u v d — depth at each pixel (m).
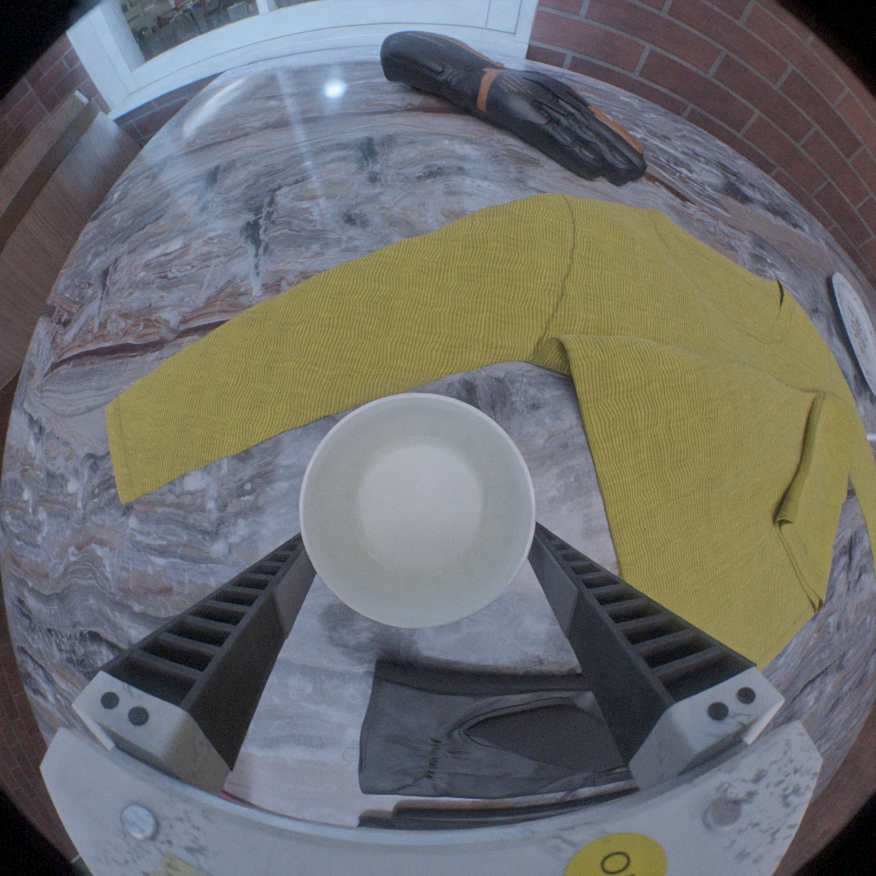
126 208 0.216
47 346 0.192
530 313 0.196
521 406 0.196
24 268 0.179
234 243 0.207
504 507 0.147
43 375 0.188
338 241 0.208
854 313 0.234
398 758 0.150
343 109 0.236
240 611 0.071
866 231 0.209
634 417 0.182
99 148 0.200
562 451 0.193
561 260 0.197
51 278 0.233
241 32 0.238
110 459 0.182
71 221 0.219
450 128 0.232
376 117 0.233
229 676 0.054
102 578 0.168
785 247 0.242
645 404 0.177
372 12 0.251
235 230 0.209
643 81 0.272
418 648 0.175
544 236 0.199
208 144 0.229
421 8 0.244
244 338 0.194
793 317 0.218
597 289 0.194
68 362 0.190
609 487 0.188
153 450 0.181
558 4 0.178
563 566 0.099
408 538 0.178
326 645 0.173
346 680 0.170
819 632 0.177
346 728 0.165
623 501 0.187
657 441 0.182
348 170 0.220
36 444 0.178
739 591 0.181
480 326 0.199
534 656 0.176
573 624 0.087
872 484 0.200
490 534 0.164
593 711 0.158
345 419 0.117
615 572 0.184
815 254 0.251
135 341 0.194
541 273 0.194
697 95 0.244
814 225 0.268
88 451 0.181
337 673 0.171
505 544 0.131
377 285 0.201
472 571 0.147
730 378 0.168
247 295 0.201
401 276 0.202
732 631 0.176
